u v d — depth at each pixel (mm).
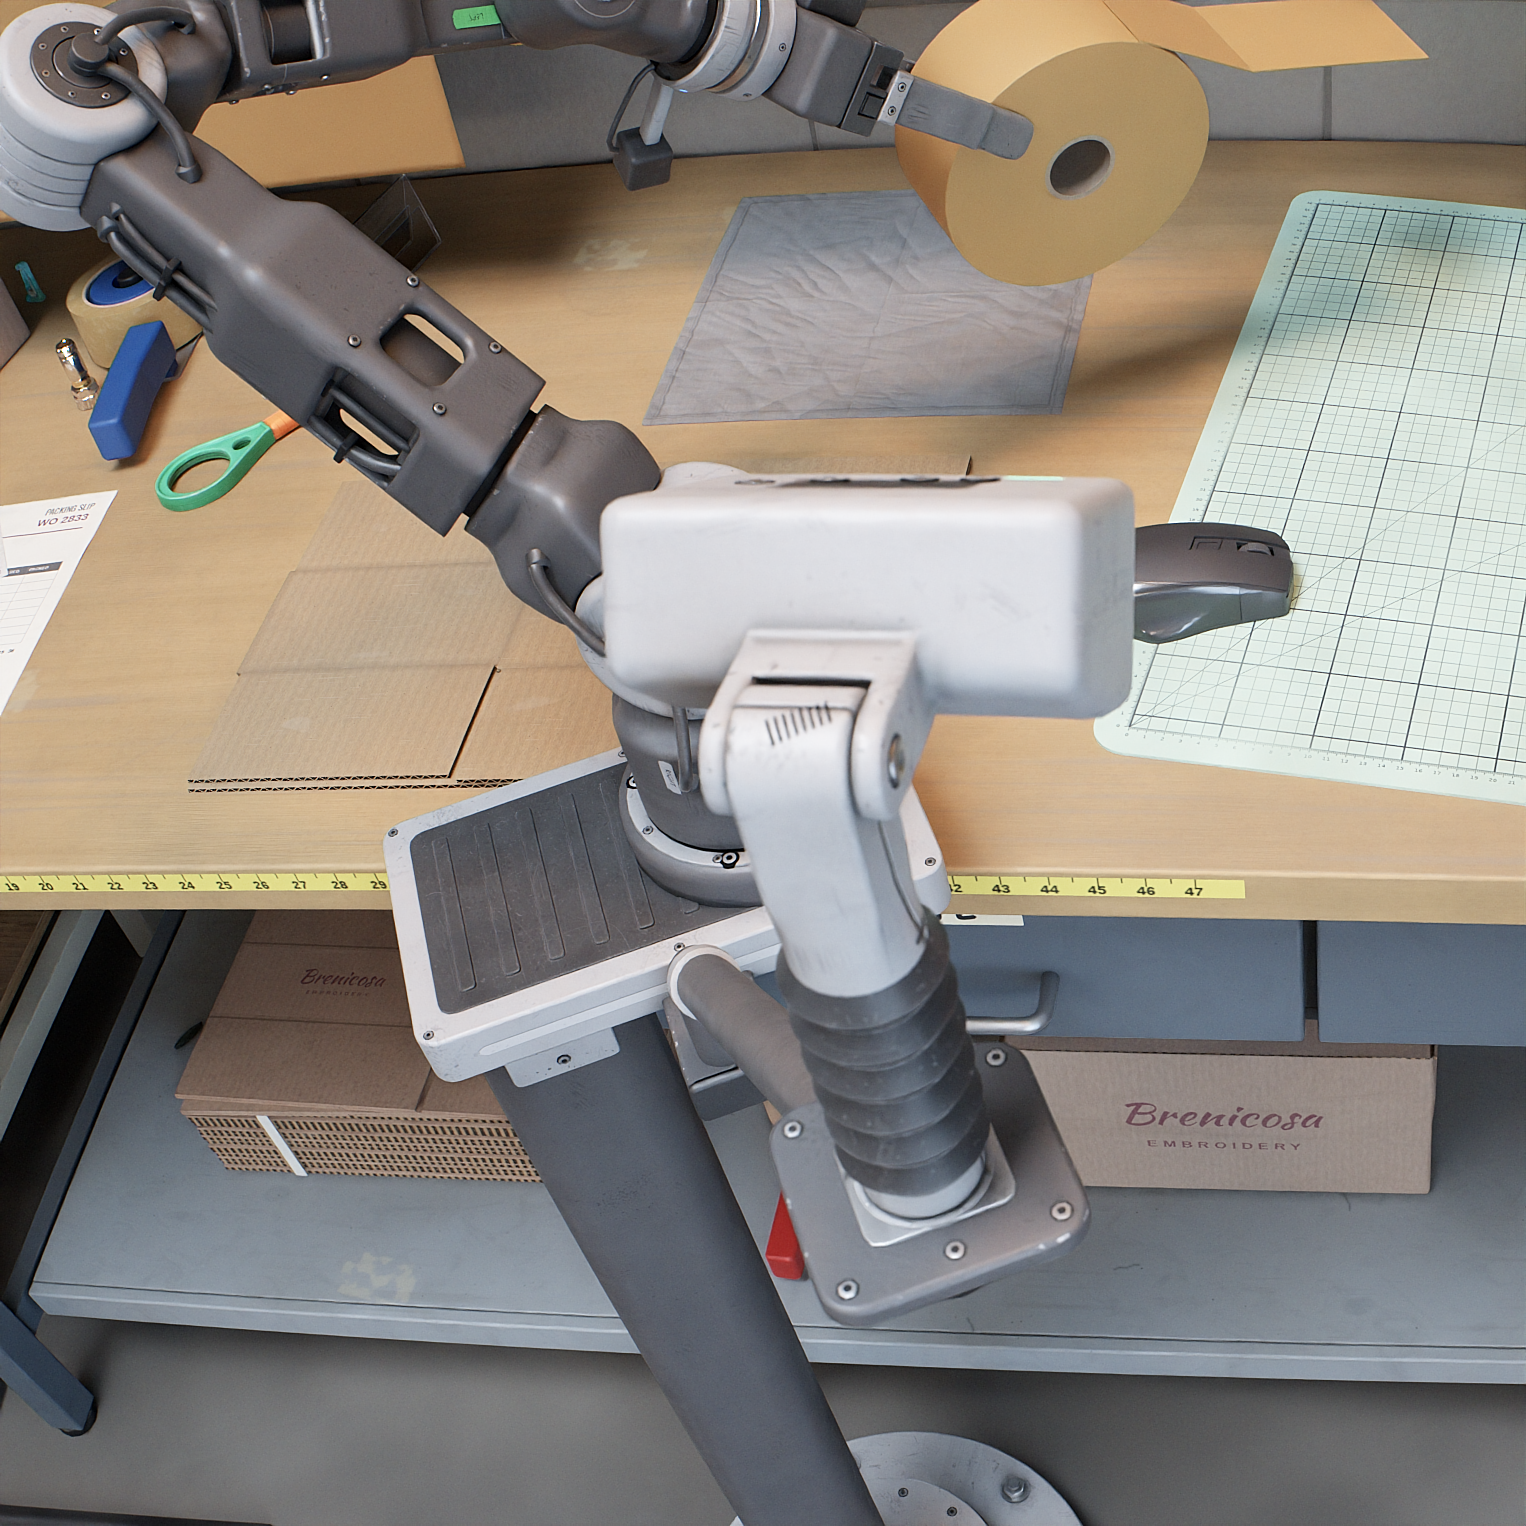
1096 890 1065
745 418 1291
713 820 899
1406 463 1251
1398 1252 1768
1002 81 1017
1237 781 1090
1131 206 1135
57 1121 2049
